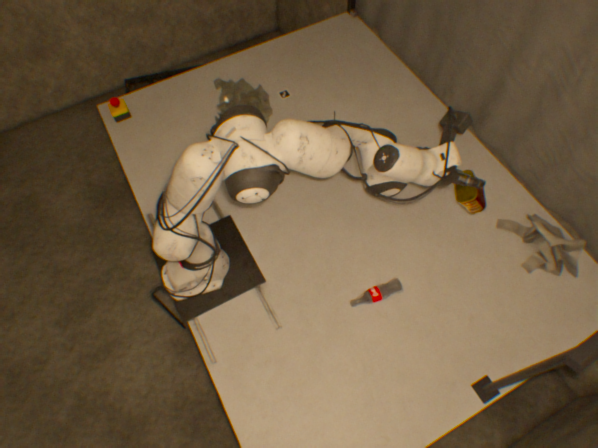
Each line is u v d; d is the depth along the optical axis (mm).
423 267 1428
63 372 2051
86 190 2562
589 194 1357
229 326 1345
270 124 1746
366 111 1770
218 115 1776
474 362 1277
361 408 1222
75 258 2344
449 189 1576
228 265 1411
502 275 1409
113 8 2542
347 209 1543
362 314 1355
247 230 1510
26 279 2289
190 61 3090
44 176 2619
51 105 2830
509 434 1883
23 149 2726
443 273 1417
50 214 2485
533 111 1411
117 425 1933
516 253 1446
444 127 1080
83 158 2680
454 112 1074
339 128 968
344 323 1342
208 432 1912
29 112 2791
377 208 1543
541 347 1294
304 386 1254
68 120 2838
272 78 1875
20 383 2029
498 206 1537
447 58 1643
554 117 1337
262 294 1376
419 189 1579
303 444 1180
